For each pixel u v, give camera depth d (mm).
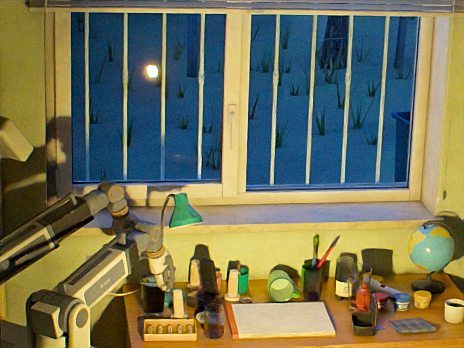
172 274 3970
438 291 4439
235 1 4315
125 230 3915
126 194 4427
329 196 4646
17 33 3998
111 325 4384
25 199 4170
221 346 3907
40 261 4249
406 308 4272
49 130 4311
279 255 4462
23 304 4280
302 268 4366
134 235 3738
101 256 3616
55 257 4258
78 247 4268
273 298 4262
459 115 4470
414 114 4645
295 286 4344
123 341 4414
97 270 3556
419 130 4655
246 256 4432
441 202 4557
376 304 4035
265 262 4457
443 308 4312
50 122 4303
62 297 3423
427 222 4534
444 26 4415
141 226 3793
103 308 4357
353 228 4469
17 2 3969
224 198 4546
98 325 4372
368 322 4143
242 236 4405
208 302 4127
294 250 4471
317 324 4078
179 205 4007
